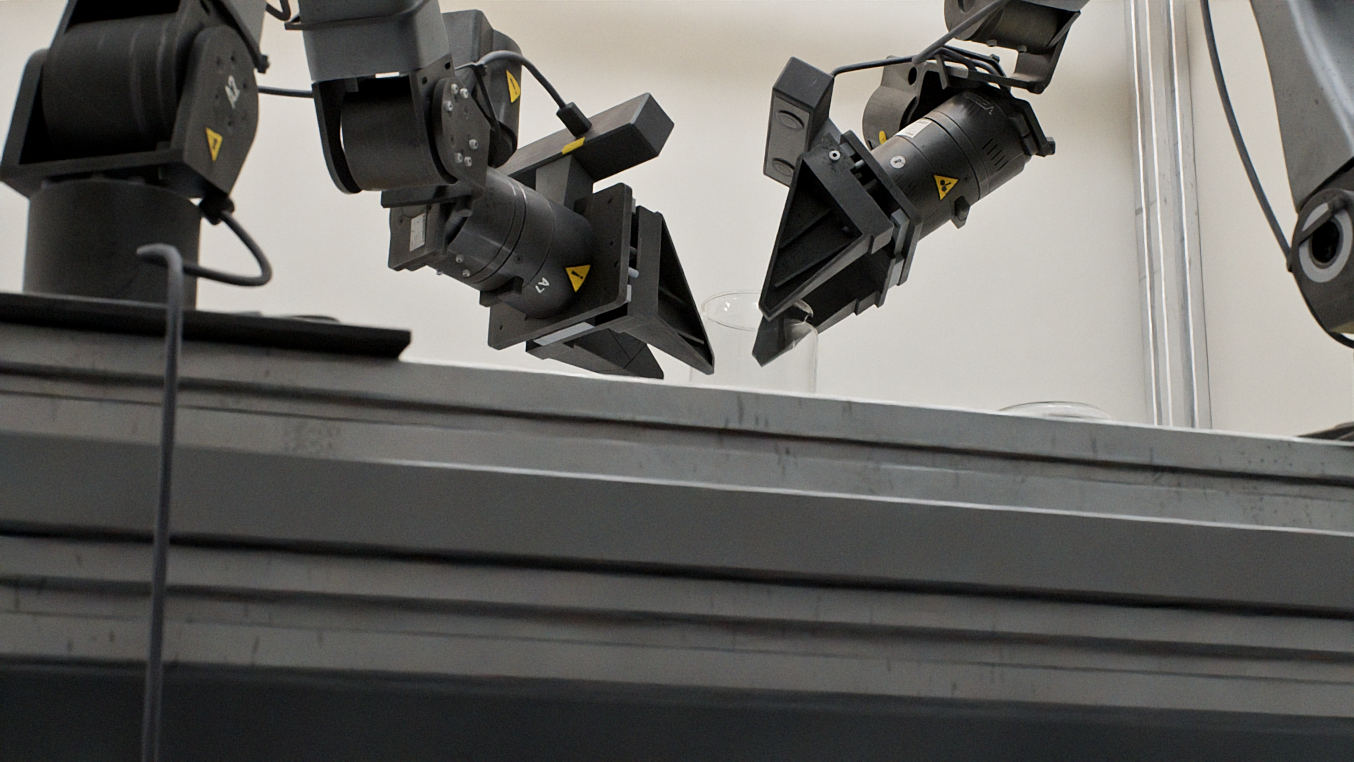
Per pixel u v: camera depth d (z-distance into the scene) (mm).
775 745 1339
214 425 817
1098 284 2073
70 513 781
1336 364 1861
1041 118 2097
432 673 818
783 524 863
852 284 1487
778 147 1486
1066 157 2095
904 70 1526
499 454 848
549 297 1293
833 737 1305
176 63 900
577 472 855
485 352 1872
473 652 824
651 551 844
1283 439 957
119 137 908
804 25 2043
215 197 916
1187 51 2118
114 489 788
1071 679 897
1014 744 1337
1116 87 2132
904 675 875
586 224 1307
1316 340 1890
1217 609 926
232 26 950
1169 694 909
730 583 862
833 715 1219
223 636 797
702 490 856
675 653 848
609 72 1970
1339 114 1123
